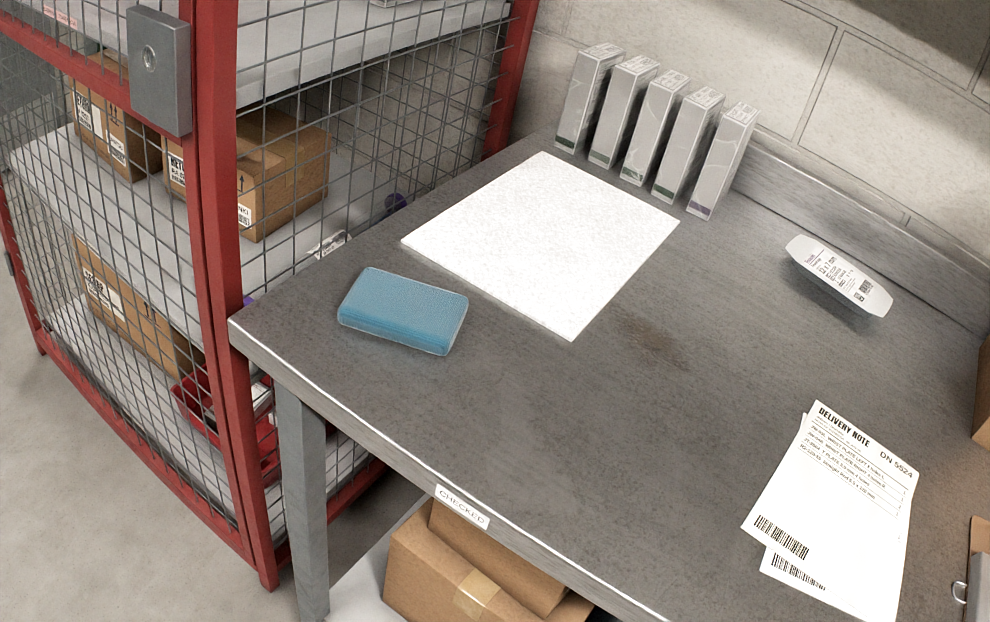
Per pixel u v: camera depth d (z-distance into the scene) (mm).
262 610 1286
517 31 1053
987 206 799
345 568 1402
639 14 976
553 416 610
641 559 516
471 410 598
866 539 556
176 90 598
